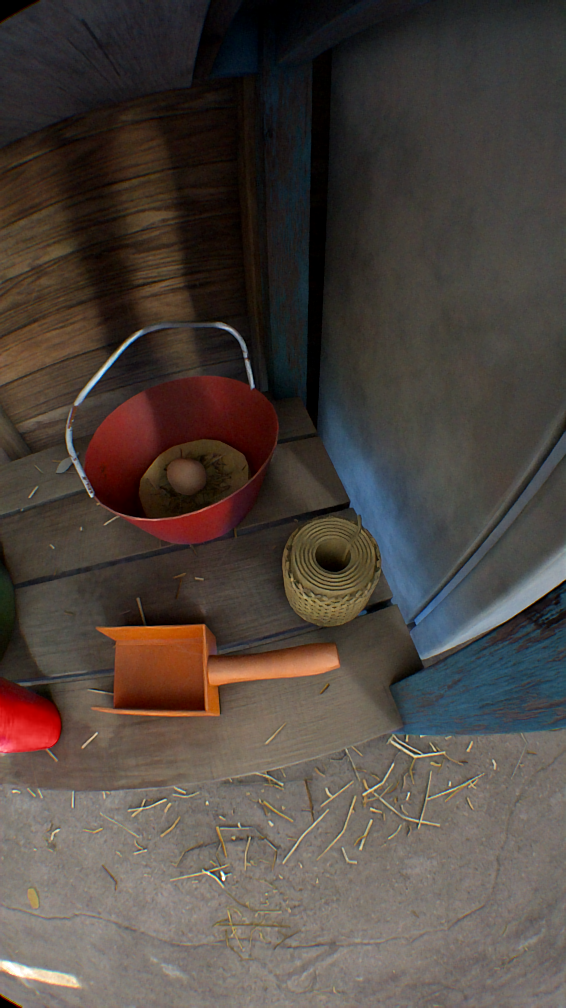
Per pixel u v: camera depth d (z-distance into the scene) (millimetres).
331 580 290
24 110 72
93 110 190
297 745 279
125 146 267
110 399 630
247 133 266
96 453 369
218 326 317
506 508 255
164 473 445
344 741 281
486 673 147
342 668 323
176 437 476
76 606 349
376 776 410
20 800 320
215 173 355
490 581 281
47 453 495
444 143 148
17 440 579
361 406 473
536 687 110
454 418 282
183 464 398
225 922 250
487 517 270
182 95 222
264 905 278
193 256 464
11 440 554
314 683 314
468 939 196
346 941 229
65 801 344
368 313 372
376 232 290
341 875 314
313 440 503
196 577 375
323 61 206
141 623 344
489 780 390
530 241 139
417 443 355
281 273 385
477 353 228
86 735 265
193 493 407
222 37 71
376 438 454
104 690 297
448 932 217
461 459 288
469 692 165
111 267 426
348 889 297
